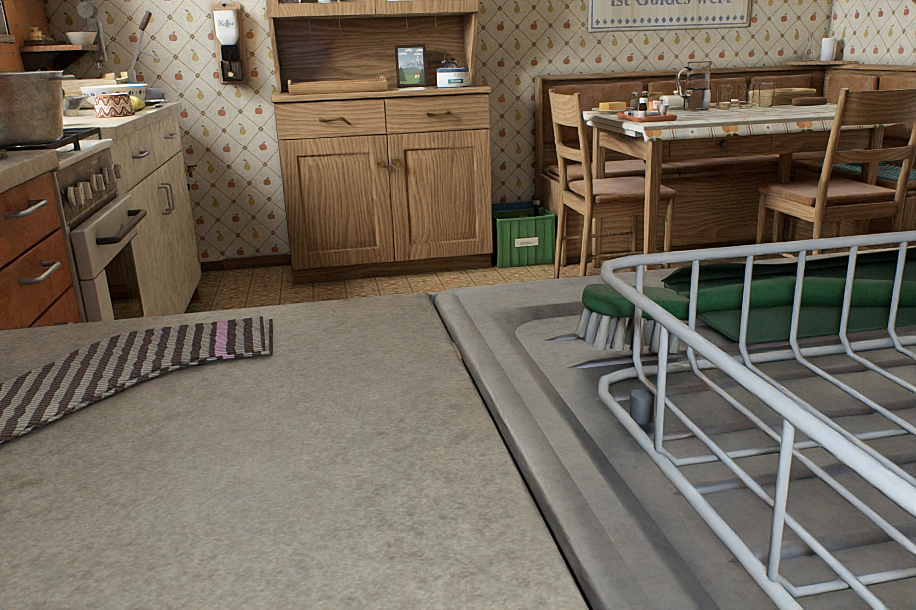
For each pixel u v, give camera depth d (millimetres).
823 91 4274
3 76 1575
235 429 365
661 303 431
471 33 3648
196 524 291
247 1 3599
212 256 3935
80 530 290
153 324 513
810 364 384
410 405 383
